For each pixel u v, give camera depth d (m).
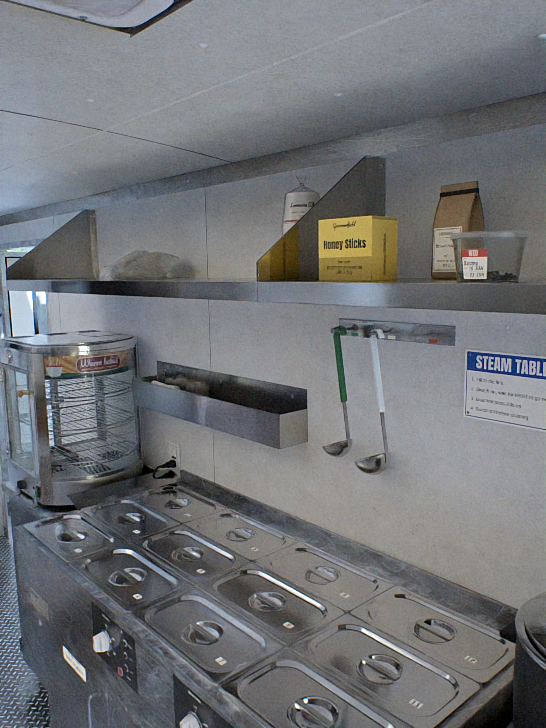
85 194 2.536
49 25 0.923
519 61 1.010
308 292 1.129
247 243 1.821
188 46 1.003
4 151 1.826
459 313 1.317
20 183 2.373
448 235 1.161
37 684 2.538
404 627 1.296
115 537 1.742
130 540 1.720
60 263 2.480
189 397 1.955
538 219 1.167
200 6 0.857
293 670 1.163
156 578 1.520
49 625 1.702
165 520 1.861
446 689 1.103
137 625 1.318
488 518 1.319
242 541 1.720
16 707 2.405
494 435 1.287
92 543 1.722
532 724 0.889
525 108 1.160
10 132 1.595
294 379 1.733
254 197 1.774
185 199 2.035
